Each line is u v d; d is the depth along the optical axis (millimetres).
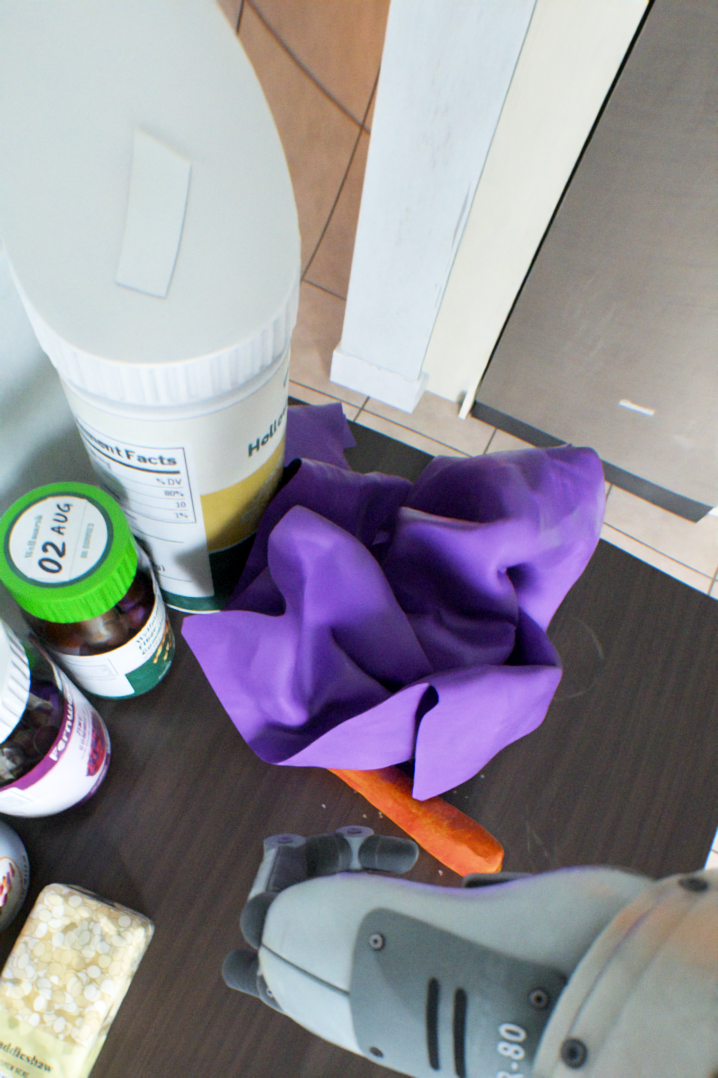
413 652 258
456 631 293
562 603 338
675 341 991
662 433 1094
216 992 298
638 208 919
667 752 324
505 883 110
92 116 179
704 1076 59
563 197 1025
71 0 181
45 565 221
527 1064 97
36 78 179
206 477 225
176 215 176
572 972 91
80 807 306
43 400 278
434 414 1327
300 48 1451
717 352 991
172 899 306
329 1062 293
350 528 300
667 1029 64
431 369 1203
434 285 1054
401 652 258
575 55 890
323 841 185
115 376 175
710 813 318
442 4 907
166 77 181
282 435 240
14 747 279
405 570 287
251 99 181
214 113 180
